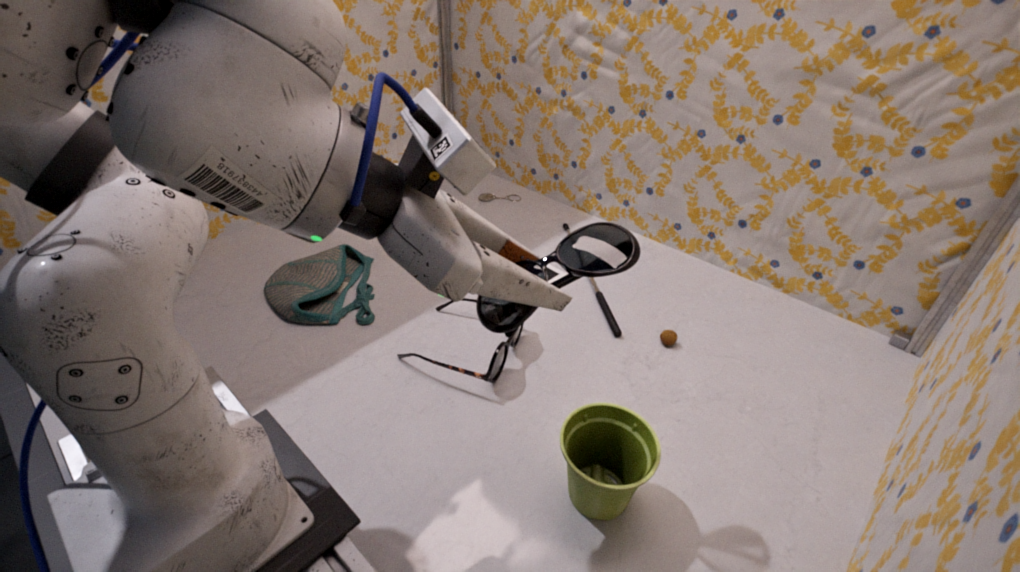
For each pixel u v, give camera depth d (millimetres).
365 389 621
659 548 470
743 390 635
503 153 1114
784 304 785
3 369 638
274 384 624
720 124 766
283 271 800
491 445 559
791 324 745
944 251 640
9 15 188
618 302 779
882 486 500
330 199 254
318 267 790
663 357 681
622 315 753
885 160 643
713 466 544
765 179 754
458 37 1063
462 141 259
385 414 591
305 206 253
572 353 683
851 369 671
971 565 239
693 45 746
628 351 689
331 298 765
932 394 506
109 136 337
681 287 815
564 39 891
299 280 761
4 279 255
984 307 492
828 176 695
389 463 537
